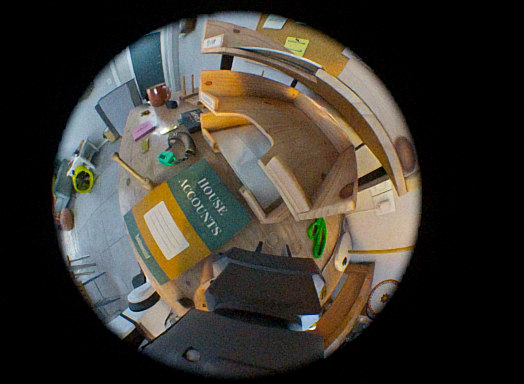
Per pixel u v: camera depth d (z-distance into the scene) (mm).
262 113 136
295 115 177
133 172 100
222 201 165
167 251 121
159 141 191
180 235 134
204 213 153
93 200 497
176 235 133
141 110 220
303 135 145
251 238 171
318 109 167
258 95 164
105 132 523
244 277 62
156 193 143
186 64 481
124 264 483
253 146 218
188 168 169
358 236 211
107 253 423
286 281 53
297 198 78
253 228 177
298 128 150
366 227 173
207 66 368
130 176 150
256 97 165
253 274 65
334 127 160
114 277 351
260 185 189
